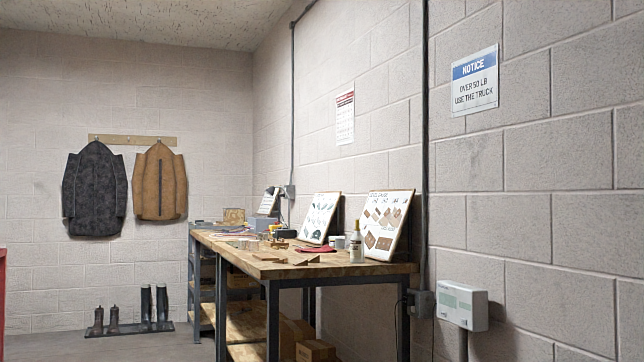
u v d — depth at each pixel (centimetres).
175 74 514.7
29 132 474.3
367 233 243.2
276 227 374.8
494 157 174.9
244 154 534.0
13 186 469.3
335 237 285.8
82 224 477.2
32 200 473.6
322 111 336.3
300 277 200.8
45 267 475.5
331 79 321.3
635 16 127.2
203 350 415.4
